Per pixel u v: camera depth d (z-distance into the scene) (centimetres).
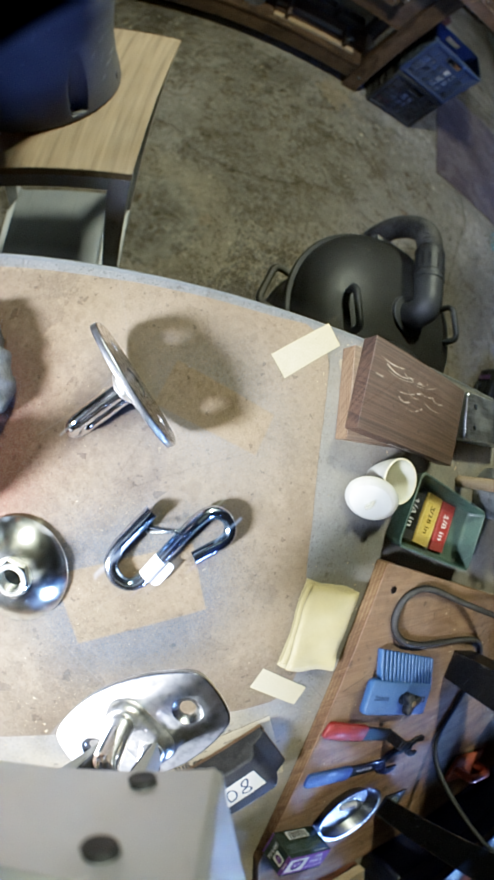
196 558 26.9
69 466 21.6
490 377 184.1
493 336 196.4
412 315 69.3
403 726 45.8
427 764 53.3
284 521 32.1
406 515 37.3
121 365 18.8
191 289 24.0
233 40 74.2
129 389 18.5
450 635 47.6
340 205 124.7
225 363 26.8
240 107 89.6
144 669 26.6
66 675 22.8
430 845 39.3
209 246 101.3
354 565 37.7
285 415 30.5
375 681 37.6
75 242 61.0
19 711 20.5
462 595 47.4
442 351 84.9
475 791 68.8
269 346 28.5
